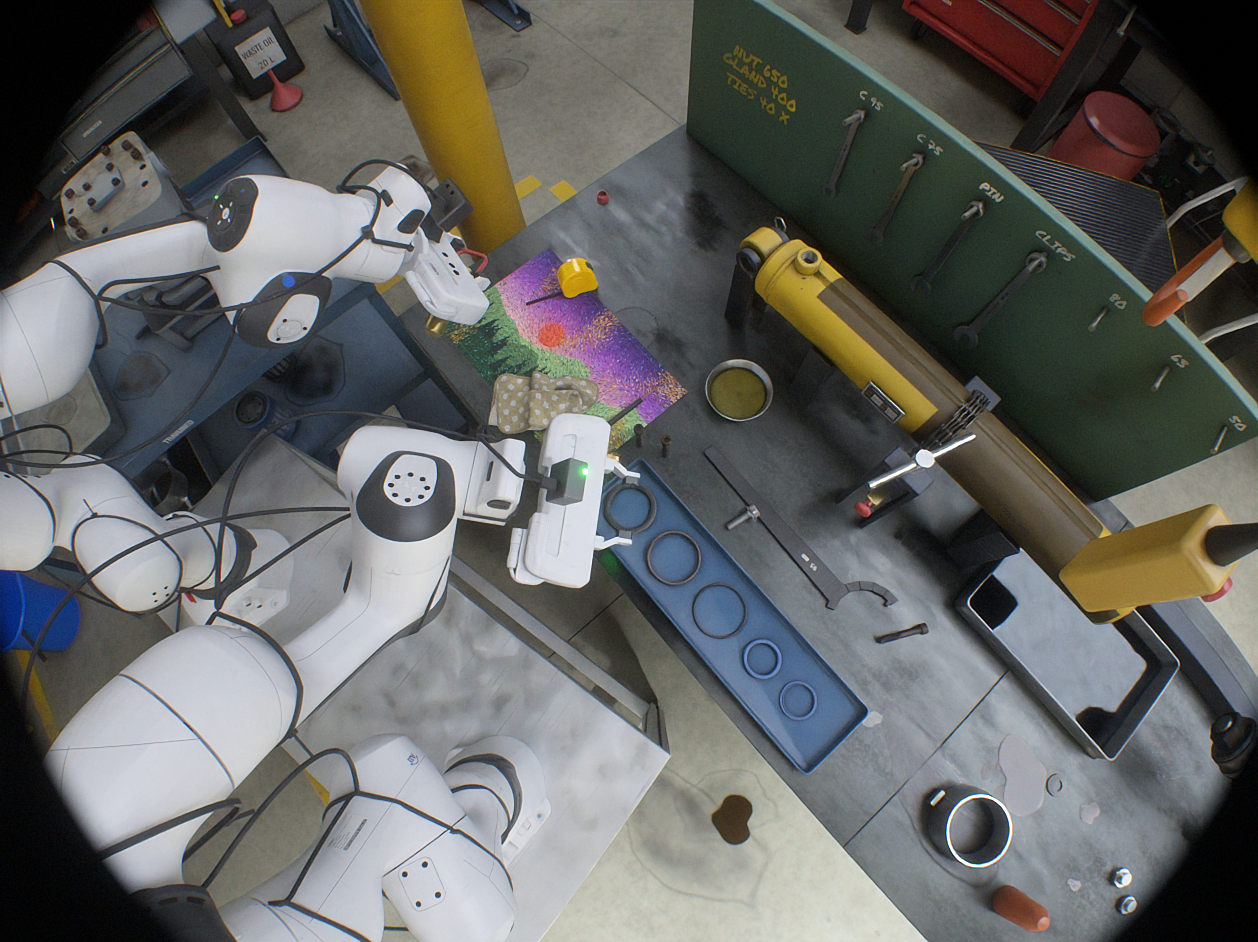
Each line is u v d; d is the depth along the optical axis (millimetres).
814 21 2416
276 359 1010
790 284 796
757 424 946
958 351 946
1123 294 645
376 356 1395
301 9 2510
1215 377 601
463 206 633
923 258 878
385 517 507
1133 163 1681
